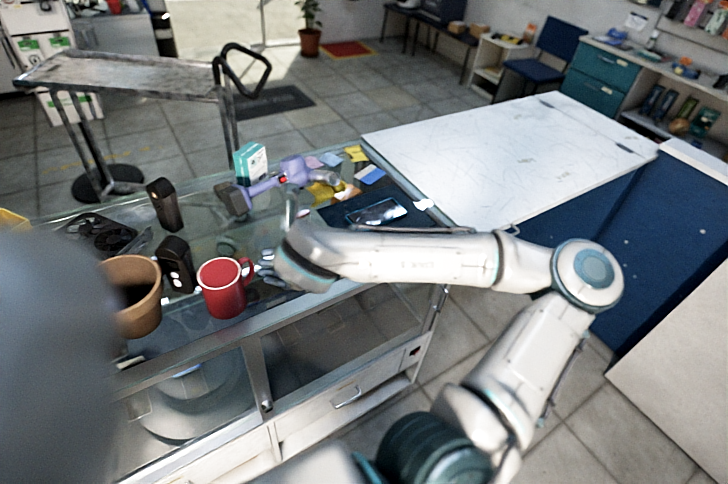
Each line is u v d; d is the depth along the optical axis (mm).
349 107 3570
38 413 61
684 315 1431
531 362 410
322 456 313
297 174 1035
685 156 1403
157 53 3472
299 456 314
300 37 4252
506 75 3798
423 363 1789
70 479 65
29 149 2646
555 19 3441
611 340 1924
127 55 1714
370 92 3853
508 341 427
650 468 1541
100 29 3133
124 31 3233
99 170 2371
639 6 2964
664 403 1607
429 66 4553
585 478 1493
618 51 2823
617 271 459
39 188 2371
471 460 342
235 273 737
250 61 4130
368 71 4246
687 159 1401
